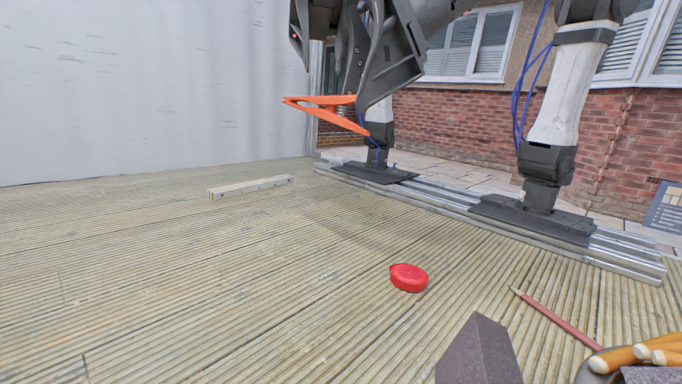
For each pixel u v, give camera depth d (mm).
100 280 336
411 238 513
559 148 491
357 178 796
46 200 538
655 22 2604
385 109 735
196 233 465
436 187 778
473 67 4995
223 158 912
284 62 976
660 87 2648
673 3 2501
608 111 3001
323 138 5670
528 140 538
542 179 548
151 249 409
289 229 507
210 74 807
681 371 135
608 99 3010
